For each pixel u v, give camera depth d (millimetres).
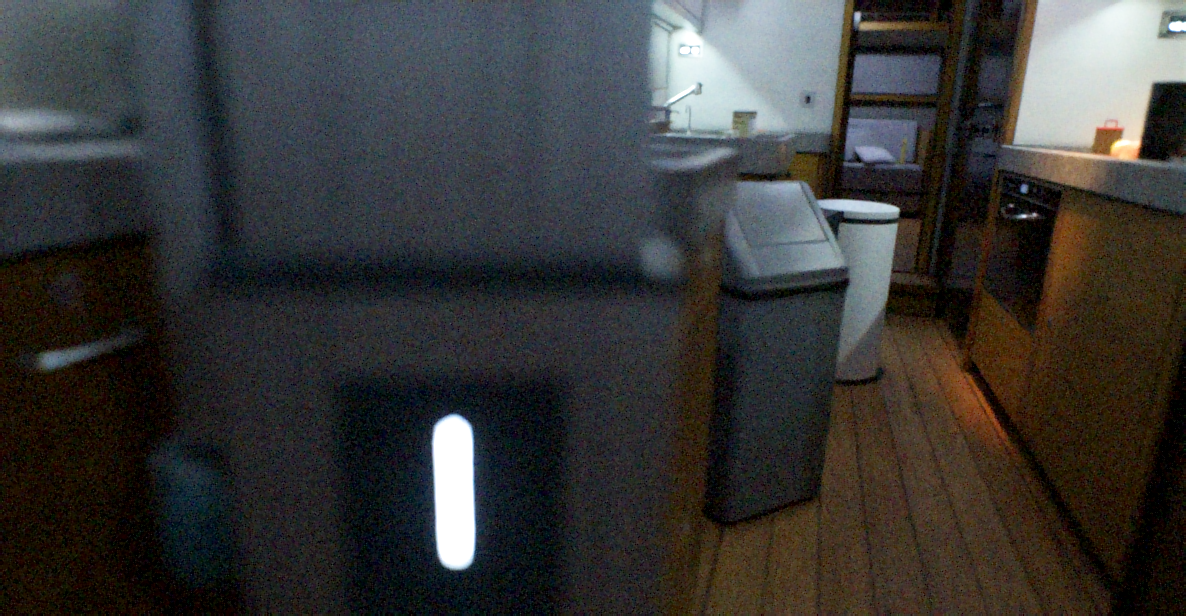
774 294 1664
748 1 3985
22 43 848
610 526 445
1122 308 1604
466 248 405
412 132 386
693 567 1338
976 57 3458
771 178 2080
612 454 432
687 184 796
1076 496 1741
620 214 409
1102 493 1603
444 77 380
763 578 1600
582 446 428
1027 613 1504
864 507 1910
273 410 403
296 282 384
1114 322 1637
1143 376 1474
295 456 412
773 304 1679
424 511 427
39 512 749
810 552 1702
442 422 413
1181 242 1382
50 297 737
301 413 406
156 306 861
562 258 412
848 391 2741
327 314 392
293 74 372
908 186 6361
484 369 409
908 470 2123
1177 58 2540
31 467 736
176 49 415
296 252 396
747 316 1652
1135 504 1449
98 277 785
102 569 826
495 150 393
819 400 1850
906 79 6807
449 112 385
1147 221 1530
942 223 3898
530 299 401
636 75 389
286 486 416
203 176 438
